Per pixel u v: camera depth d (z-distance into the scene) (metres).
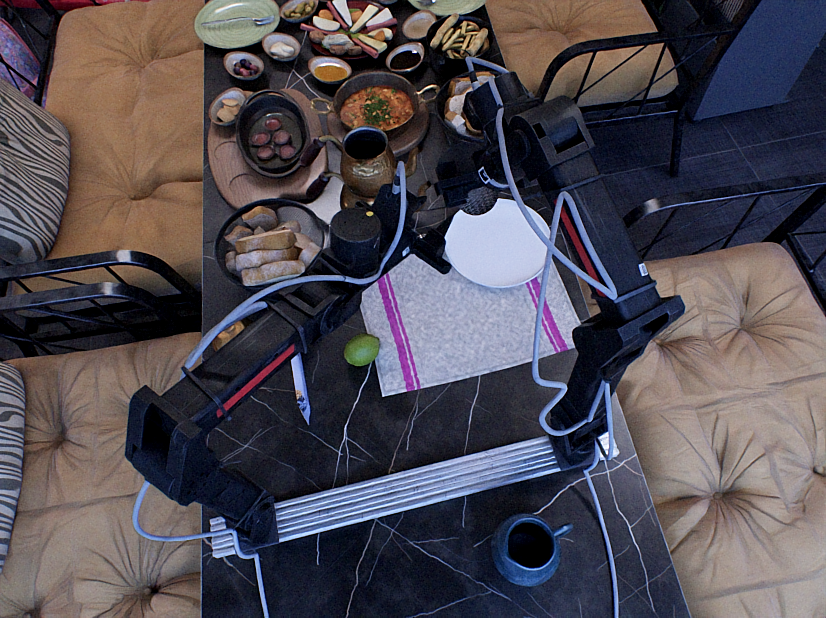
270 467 1.094
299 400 1.095
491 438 1.107
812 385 1.400
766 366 1.432
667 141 2.409
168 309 1.548
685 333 1.523
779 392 1.404
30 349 1.737
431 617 0.973
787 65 2.232
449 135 1.383
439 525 1.039
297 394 1.100
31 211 1.567
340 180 1.401
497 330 1.205
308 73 1.572
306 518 1.031
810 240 2.171
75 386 1.461
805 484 1.329
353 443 1.110
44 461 1.396
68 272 1.611
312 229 1.279
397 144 1.421
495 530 0.979
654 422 1.364
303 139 1.434
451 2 1.679
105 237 1.658
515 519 0.960
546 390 1.147
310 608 0.984
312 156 1.202
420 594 0.989
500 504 1.052
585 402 0.872
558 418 0.970
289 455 1.103
